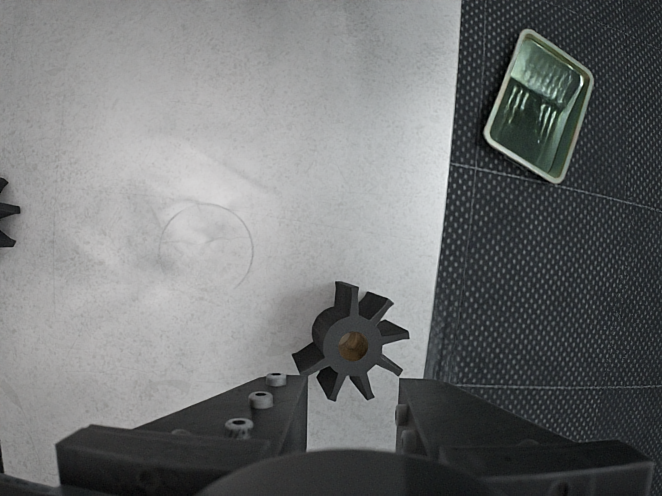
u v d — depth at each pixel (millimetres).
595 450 69
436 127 303
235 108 282
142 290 274
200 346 280
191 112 278
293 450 111
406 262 300
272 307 287
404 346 300
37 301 263
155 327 275
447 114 304
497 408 115
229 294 282
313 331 283
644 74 1409
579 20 1363
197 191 279
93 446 68
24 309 261
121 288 272
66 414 266
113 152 271
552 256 1338
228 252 282
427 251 302
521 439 93
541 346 1334
